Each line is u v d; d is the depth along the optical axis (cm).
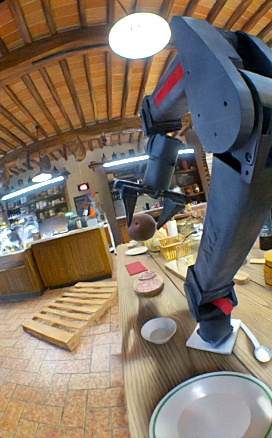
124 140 469.2
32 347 106.0
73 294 200.1
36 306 193.6
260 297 30.2
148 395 15.6
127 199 30.6
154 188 33.5
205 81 7.1
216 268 16.9
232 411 8.6
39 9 41.6
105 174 480.6
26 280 221.0
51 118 243.1
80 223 253.8
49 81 152.5
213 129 8.6
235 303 22.7
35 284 223.9
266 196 10.5
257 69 8.2
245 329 22.5
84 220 273.4
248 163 8.1
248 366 15.1
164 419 10.3
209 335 22.5
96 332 130.4
